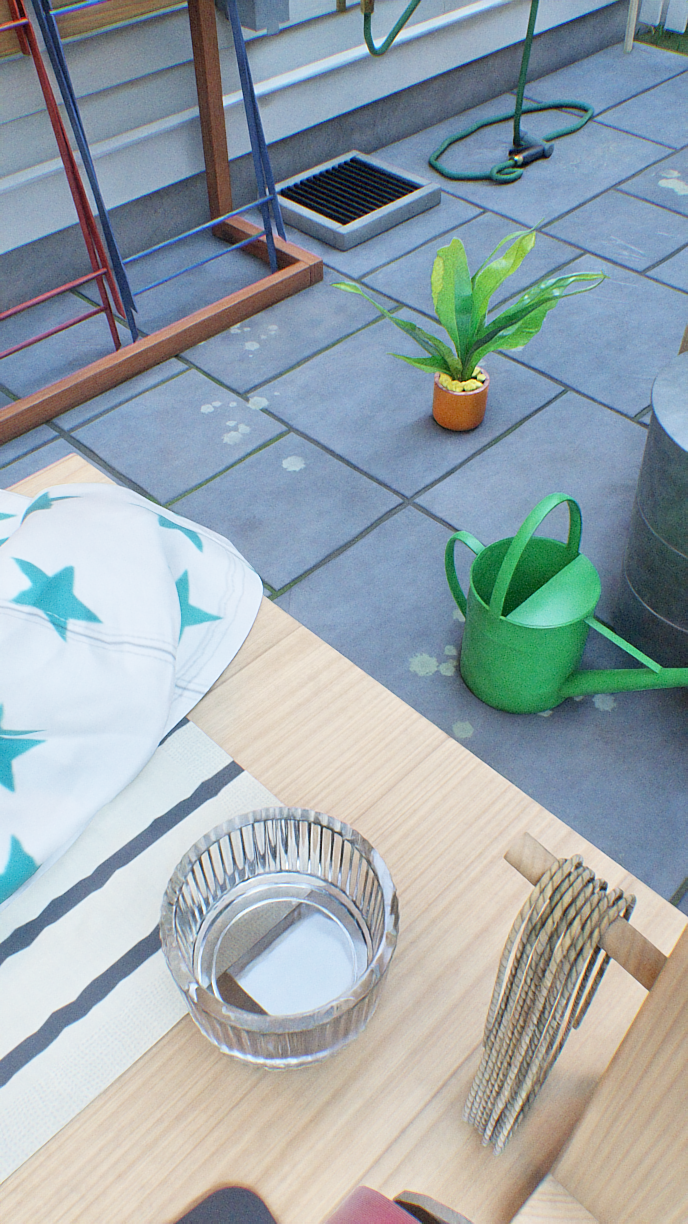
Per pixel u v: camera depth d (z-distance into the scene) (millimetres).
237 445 1839
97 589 409
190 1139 319
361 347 2053
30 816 378
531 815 397
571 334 2081
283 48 2314
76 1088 328
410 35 2541
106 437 1858
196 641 458
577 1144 271
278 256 2243
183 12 2088
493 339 1773
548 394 1939
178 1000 348
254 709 433
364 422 1883
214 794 404
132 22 2011
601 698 1441
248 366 2009
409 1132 320
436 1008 346
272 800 402
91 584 408
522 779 1350
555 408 1908
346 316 2134
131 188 2198
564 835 391
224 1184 310
